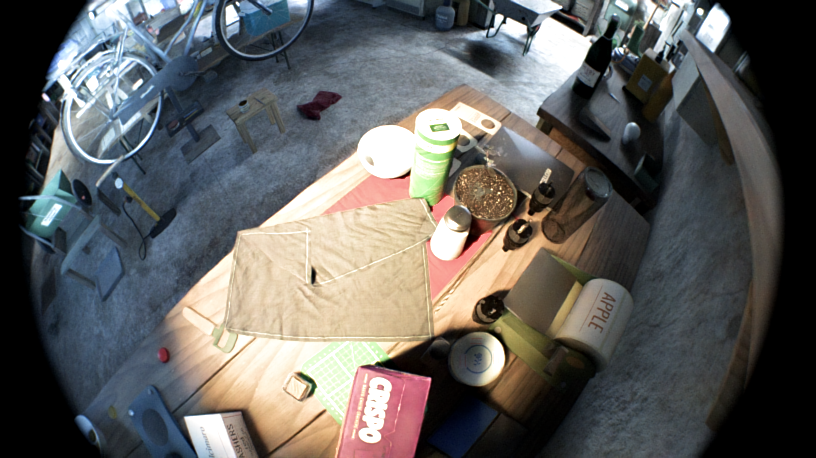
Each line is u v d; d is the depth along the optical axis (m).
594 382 0.381
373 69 2.166
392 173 0.525
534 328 0.379
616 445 0.205
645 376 0.261
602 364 0.308
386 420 0.194
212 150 1.710
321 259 0.482
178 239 1.375
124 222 1.398
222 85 2.108
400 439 0.186
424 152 0.420
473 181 0.471
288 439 0.335
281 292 0.451
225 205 1.501
